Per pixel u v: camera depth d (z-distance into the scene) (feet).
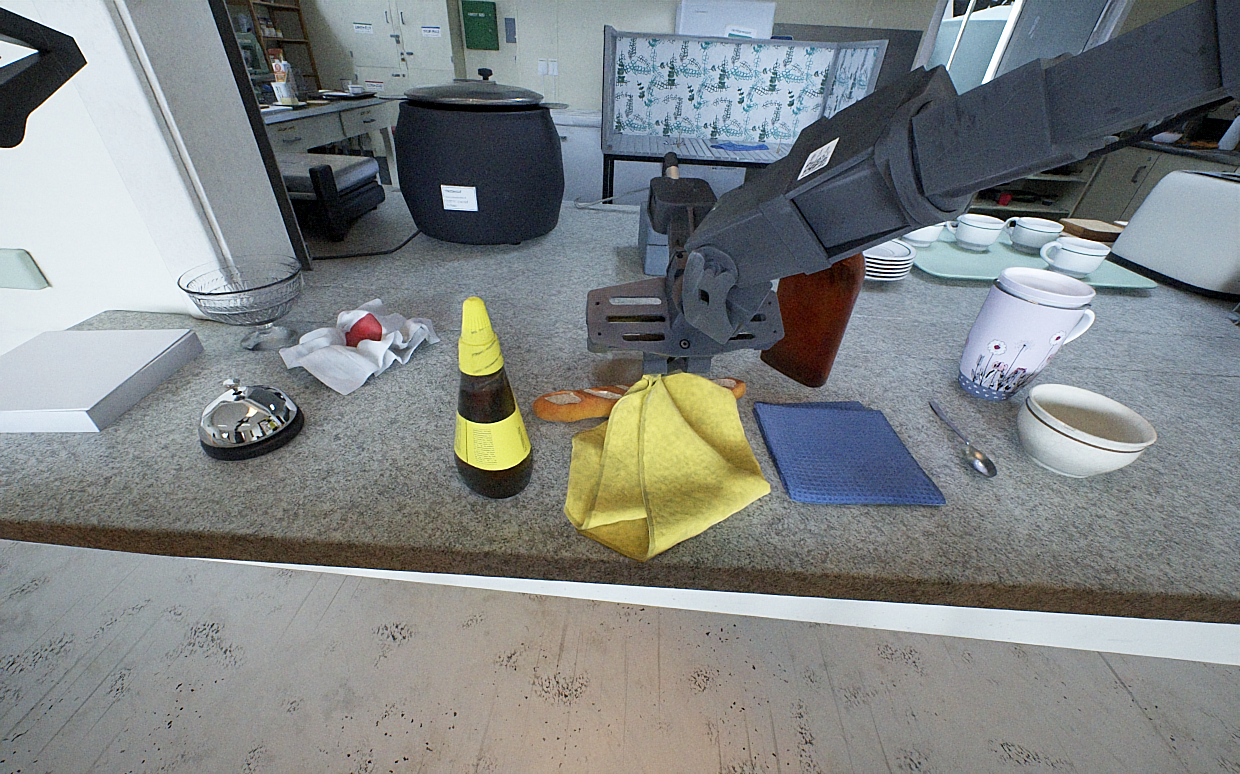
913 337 2.378
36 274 2.135
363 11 17.410
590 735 0.872
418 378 1.895
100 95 1.695
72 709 0.869
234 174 2.071
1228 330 2.615
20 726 0.844
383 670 0.946
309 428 1.624
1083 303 1.640
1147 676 1.003
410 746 0.846
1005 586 1.253
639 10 12.127
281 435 1.529
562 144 11.840
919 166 0.534
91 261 2.122
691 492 1.412
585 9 12.161
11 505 1.311
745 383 1.971
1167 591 1.252
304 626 1.010
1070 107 0.422
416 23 17.546
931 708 0.934
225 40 2.116
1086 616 3.329
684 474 1.483
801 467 1.531
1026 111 0.440
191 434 1.574
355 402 1.752
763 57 10.110
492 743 0.855
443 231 2.989
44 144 1.852
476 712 0.894
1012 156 0.457
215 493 1.376
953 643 1.042
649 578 1.296
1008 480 1.567
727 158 9.088
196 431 1.587
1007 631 3.475
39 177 1.923
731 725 0.895
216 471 1.446
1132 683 0.990
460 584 3.423
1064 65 0.417
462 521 1.334
